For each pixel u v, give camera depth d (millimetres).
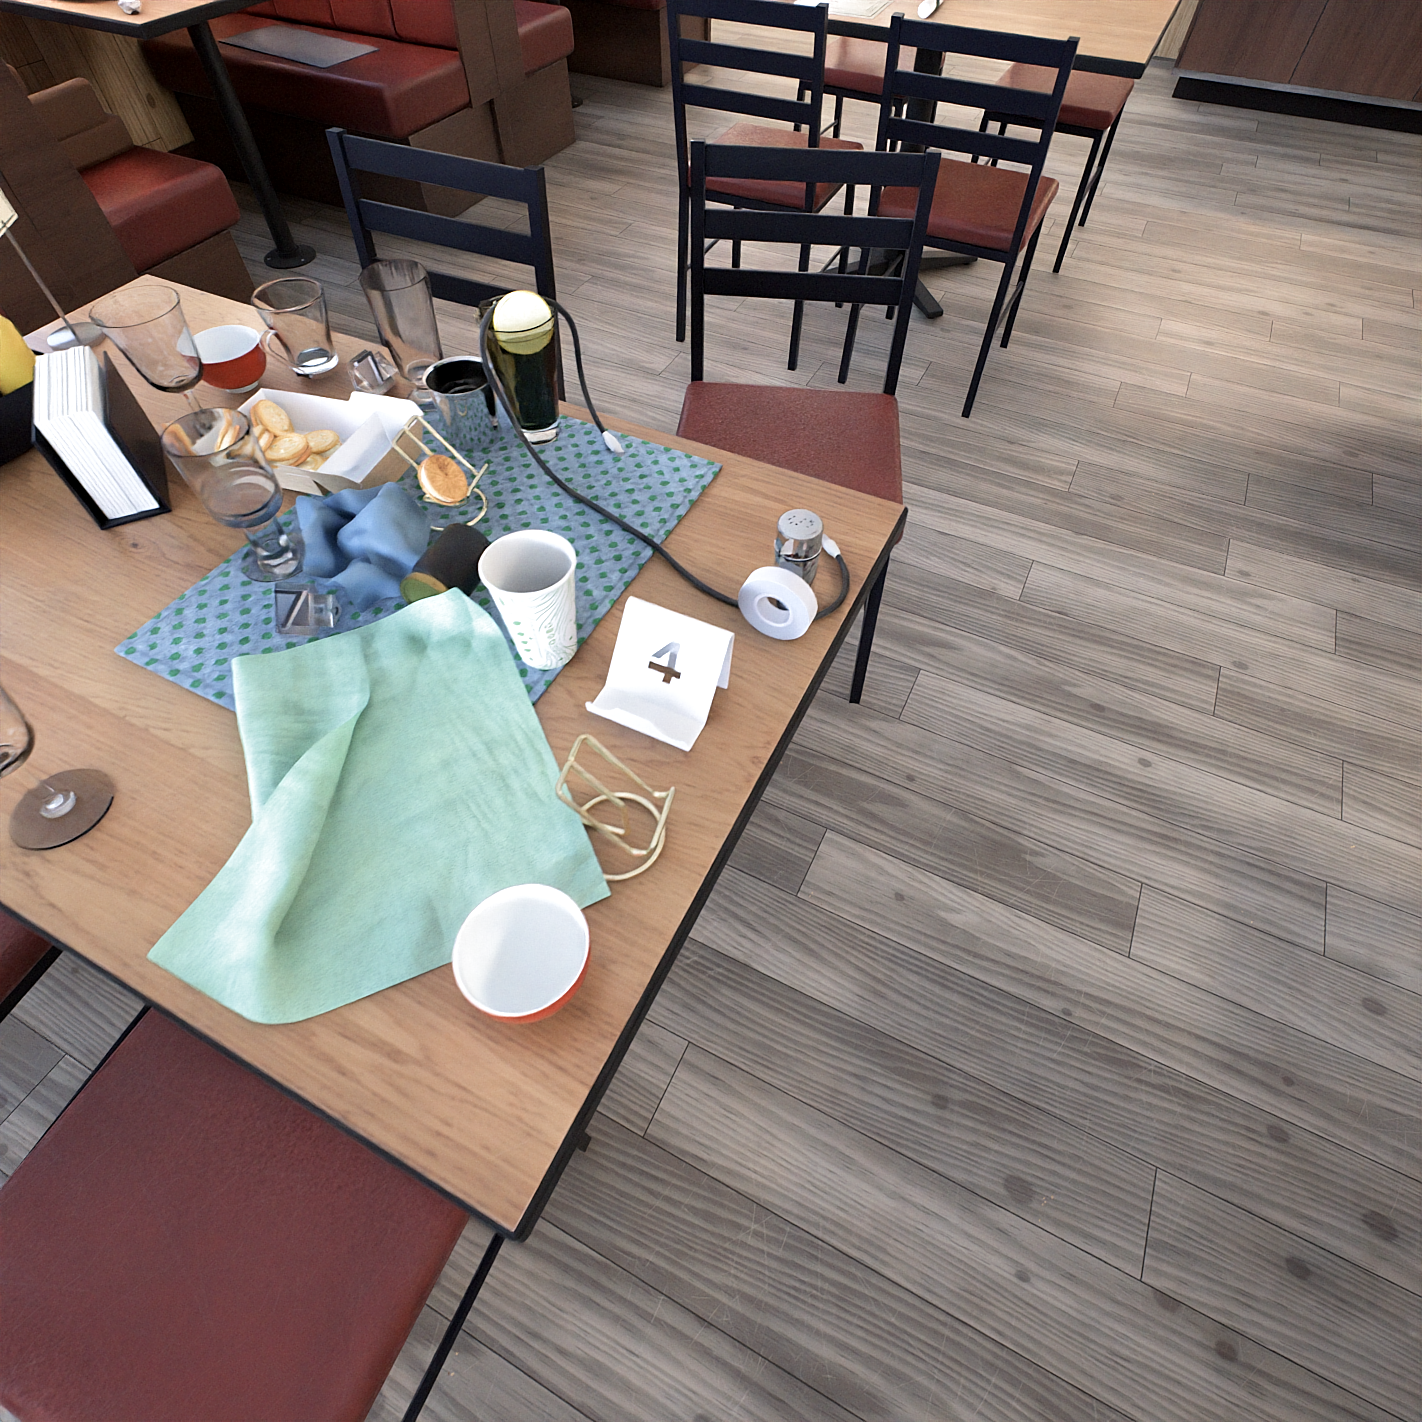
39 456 922
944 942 1347
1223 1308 1052
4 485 890
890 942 1347
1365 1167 1150
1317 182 3271
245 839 619
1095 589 1853
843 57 2726
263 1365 652
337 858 618
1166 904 1390
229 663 732
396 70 2669
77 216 1933
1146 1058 1238
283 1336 663
